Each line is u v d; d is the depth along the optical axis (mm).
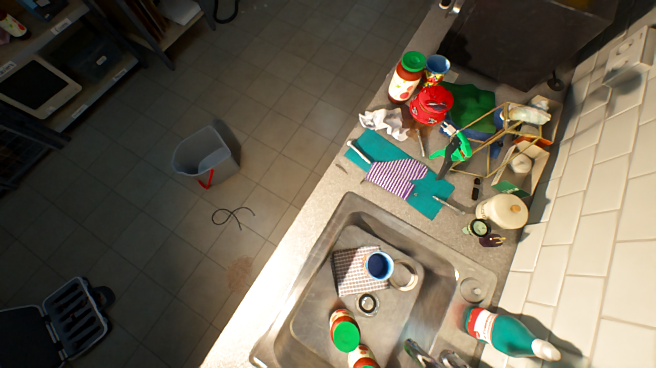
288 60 2034
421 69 668
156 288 1451
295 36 2124
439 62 775
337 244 826
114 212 1606
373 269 729
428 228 675
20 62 1380
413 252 755
